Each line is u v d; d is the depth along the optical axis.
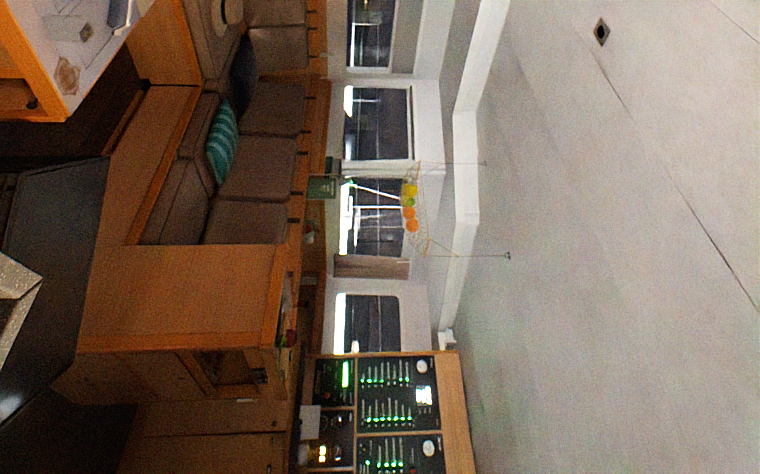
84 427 2.041
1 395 0.979
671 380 1.178
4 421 0.985
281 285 1.622
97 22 1.355
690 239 1.125
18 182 1.009
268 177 2.476
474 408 2.753
